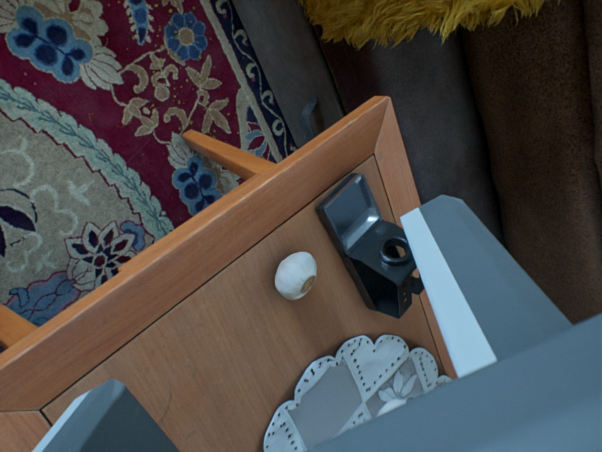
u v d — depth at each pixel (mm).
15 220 967
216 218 616
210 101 1158
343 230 727
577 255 1042
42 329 537
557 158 963
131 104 1058
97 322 551
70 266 1034
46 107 971
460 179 1096
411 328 860
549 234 1064
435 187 1054
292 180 674
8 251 968
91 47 1002
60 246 1018
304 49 1041
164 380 607
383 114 753
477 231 67
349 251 727
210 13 1131
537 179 1018
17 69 937
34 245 991
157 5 1059
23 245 981
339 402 780
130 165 1074
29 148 964
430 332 891
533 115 956
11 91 936
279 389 711
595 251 1024
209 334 633
